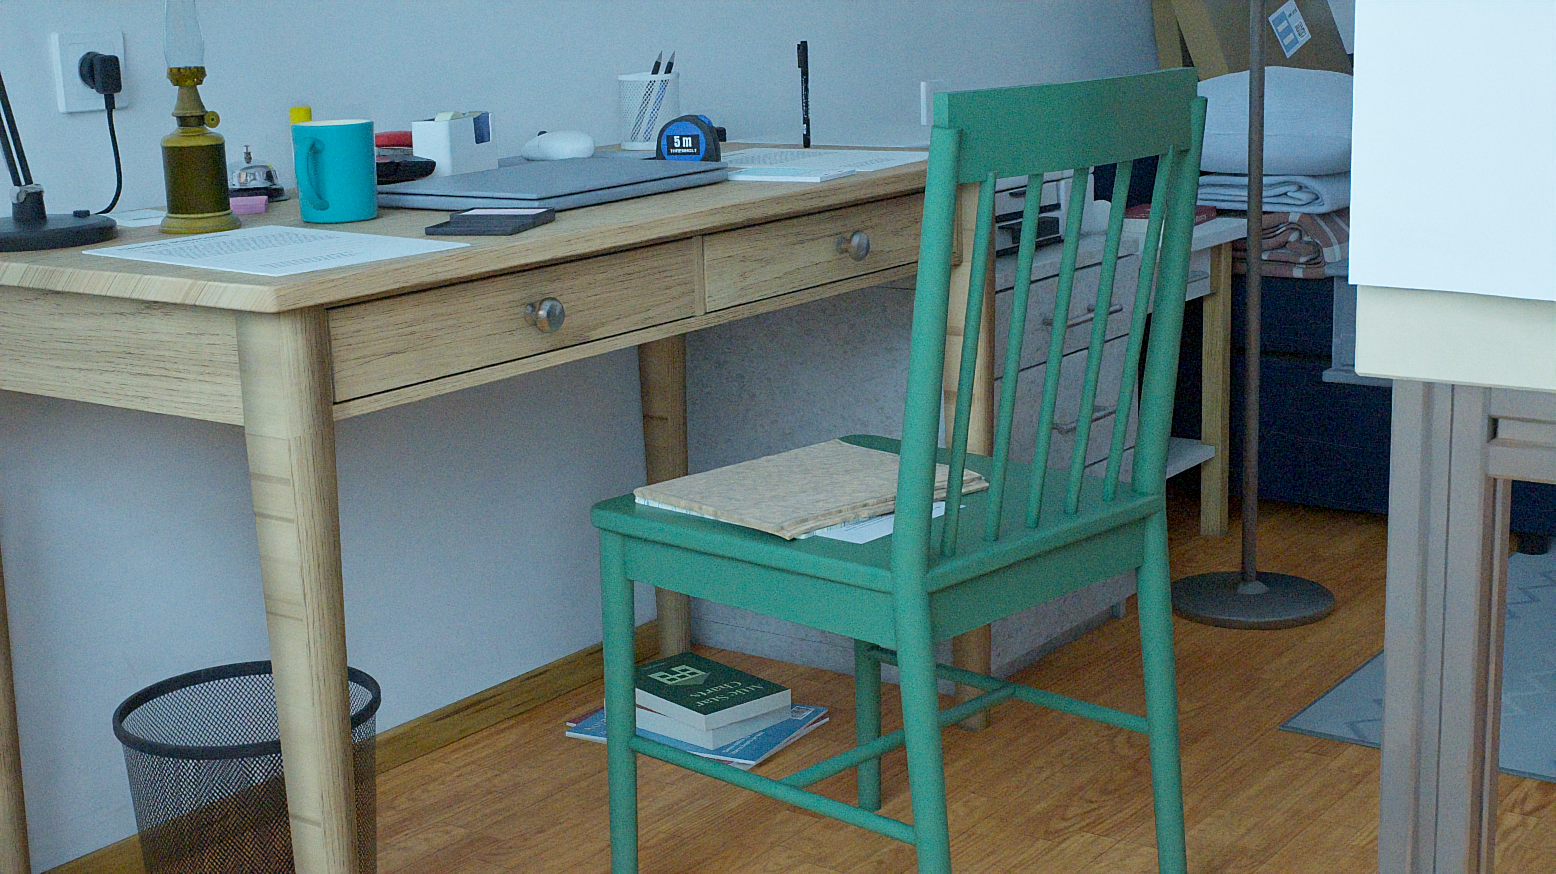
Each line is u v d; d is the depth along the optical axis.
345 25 2.551
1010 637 2.925
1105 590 3.142
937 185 1.796
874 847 2.442
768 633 3.101
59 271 1.872
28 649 2.286
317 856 1.870
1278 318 3.619
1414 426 0.745
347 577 2.648
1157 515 2.162
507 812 2.578
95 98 2.271
